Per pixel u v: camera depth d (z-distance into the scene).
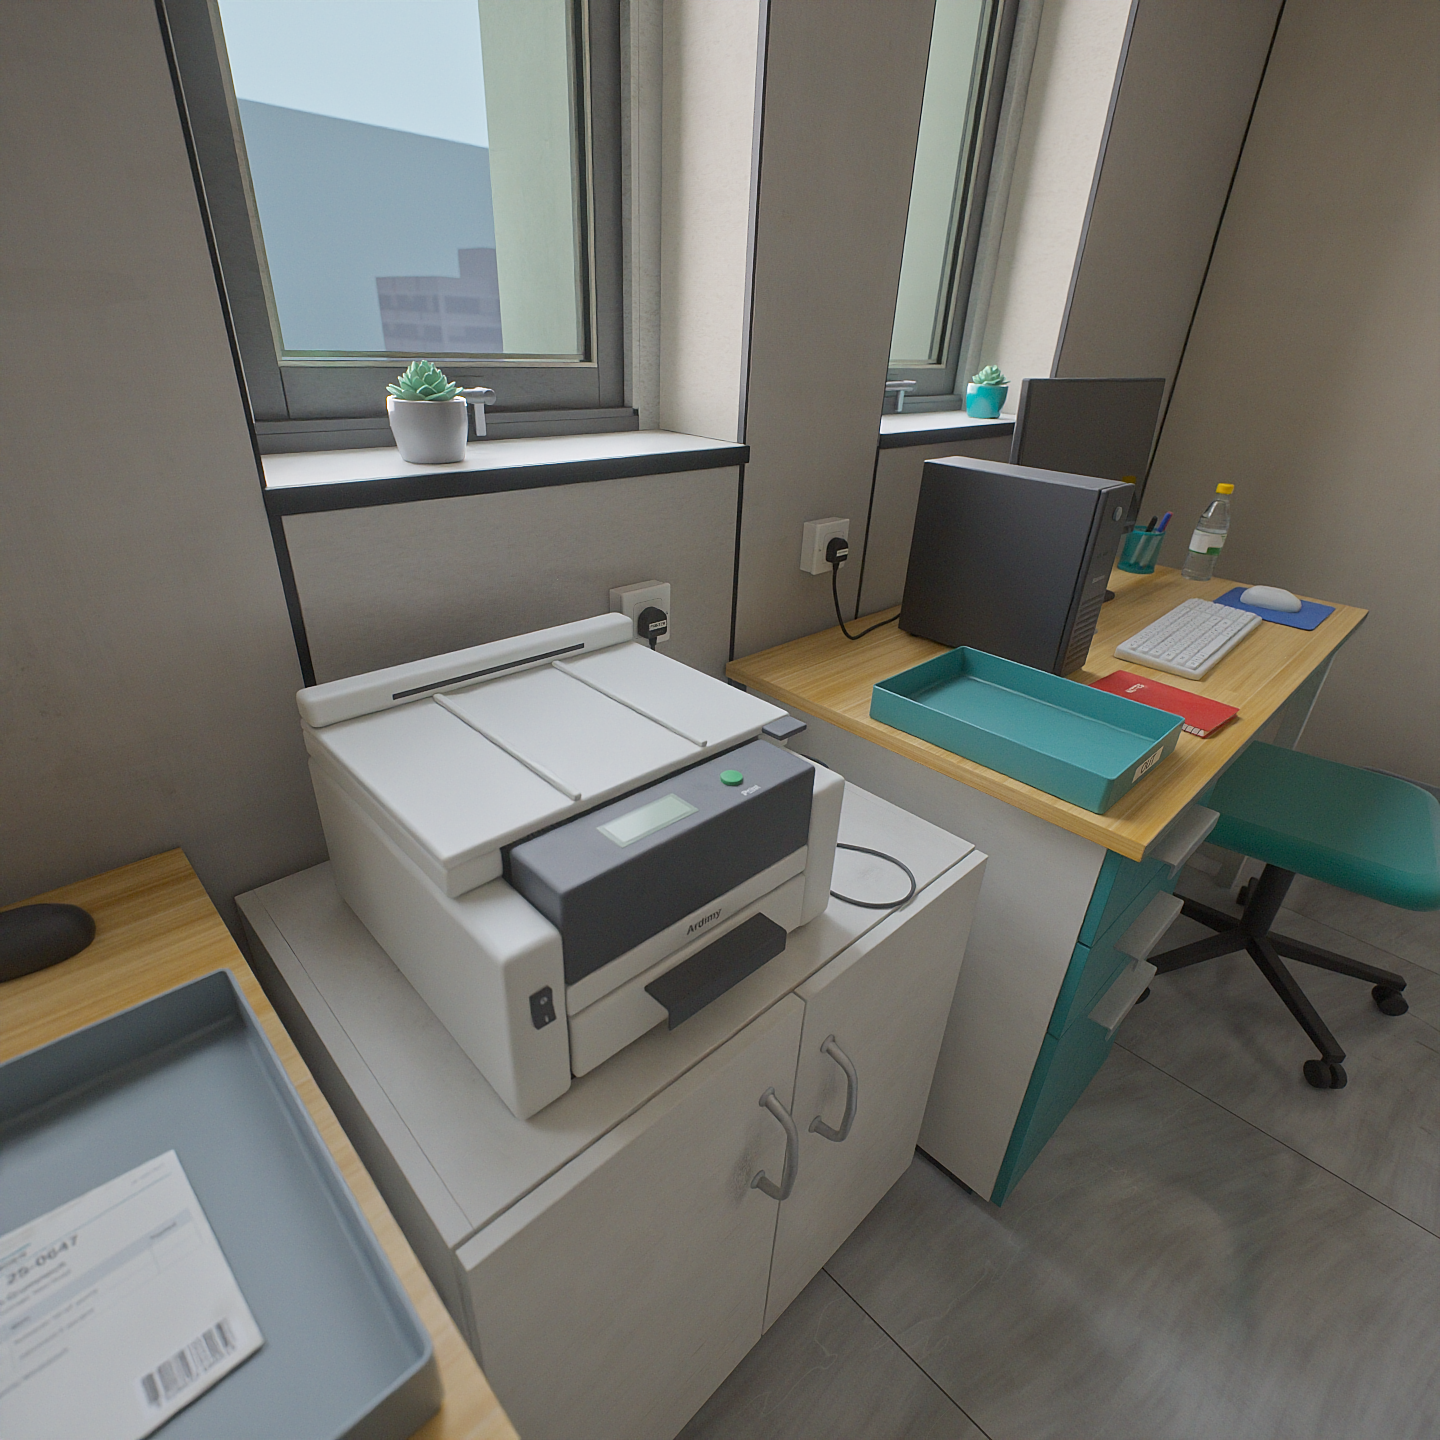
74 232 0.574
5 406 0.581
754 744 0.743
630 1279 0.683
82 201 0.571
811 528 1.269
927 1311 1.090
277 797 0.831
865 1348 1.047
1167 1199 1.249
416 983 0.694
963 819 1.026
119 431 0.632
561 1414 0.683
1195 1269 1.155
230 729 0.774
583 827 0.609
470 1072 0.644
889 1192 1.240
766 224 1.010
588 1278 0.629
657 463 1.015
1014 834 0.976
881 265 1.188
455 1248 0.527
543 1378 0.637
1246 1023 1.584
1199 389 2.152
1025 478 1.162
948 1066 1.178
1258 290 1.999
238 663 0.757
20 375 0.581
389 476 0.791
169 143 0.592
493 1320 0.554
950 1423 0.979
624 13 0.987
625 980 0.624
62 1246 0.432
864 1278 1.125
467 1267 0.514
